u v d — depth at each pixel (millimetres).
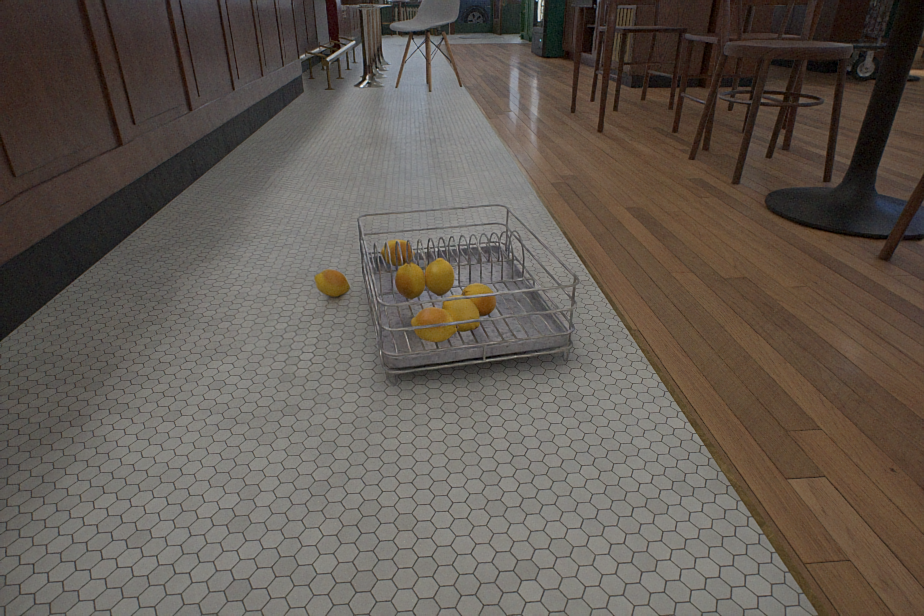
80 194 1404
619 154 2520
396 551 692
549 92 4309
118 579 659
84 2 1456
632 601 633
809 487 782
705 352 1085
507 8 12644
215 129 2386
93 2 1495
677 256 1499
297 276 1395
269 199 1950
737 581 654
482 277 1302
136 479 798
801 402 948
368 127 3094
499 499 764
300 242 1595
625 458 832
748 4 2330
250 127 2898
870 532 716
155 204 1813
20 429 893
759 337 1133
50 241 1289
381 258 1364
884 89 1616
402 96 4142
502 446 856
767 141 2750
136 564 677
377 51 5705
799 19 5662
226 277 1391
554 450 848
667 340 1124
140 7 1765
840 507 751
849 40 4980
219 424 903
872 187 1728
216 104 2398
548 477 799
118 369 1040
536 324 1110
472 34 12832
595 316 1212
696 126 3093
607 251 1532
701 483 788
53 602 634
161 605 630
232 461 829
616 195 1979
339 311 1235
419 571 667
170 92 1960
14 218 1171
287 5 3892
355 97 4104
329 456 838
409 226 1708
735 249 1540
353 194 1999
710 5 4278
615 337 1135
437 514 742
